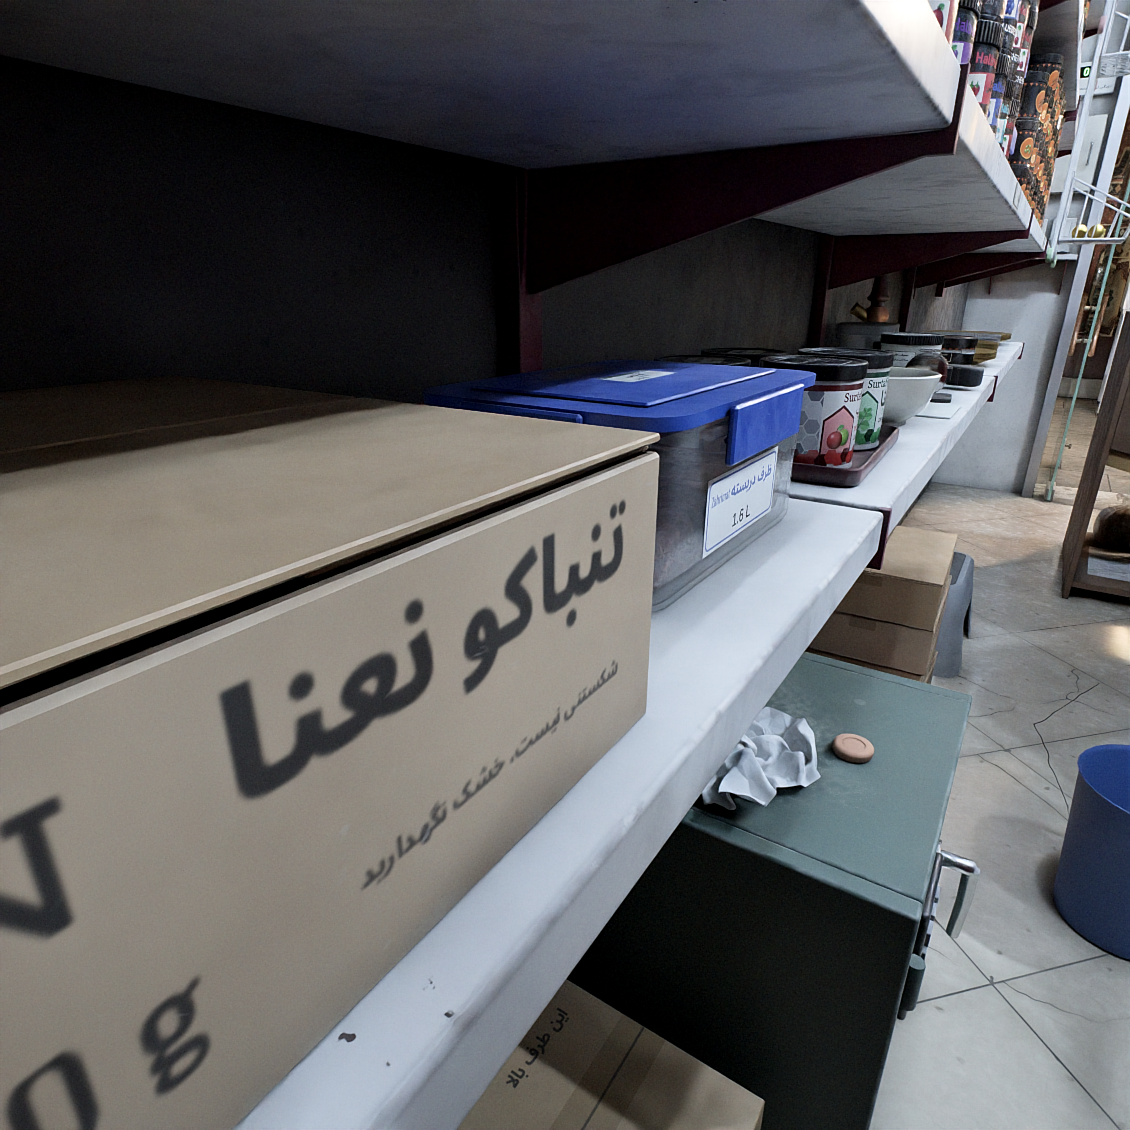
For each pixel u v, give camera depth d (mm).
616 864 190
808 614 327
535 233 534
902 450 627
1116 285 6191
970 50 488
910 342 933
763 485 384
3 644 84
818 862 620
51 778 85
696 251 830
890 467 568
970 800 1323
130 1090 103
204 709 101
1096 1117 819
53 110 299
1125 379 1944
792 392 358
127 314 339
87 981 94
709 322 902
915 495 574
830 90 308
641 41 246
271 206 388
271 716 110
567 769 199
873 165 404
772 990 669
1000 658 1828
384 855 140
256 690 107
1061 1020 927
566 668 187
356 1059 133
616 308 708
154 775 96
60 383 322
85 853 91
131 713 92
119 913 96
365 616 123
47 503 138
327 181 413
